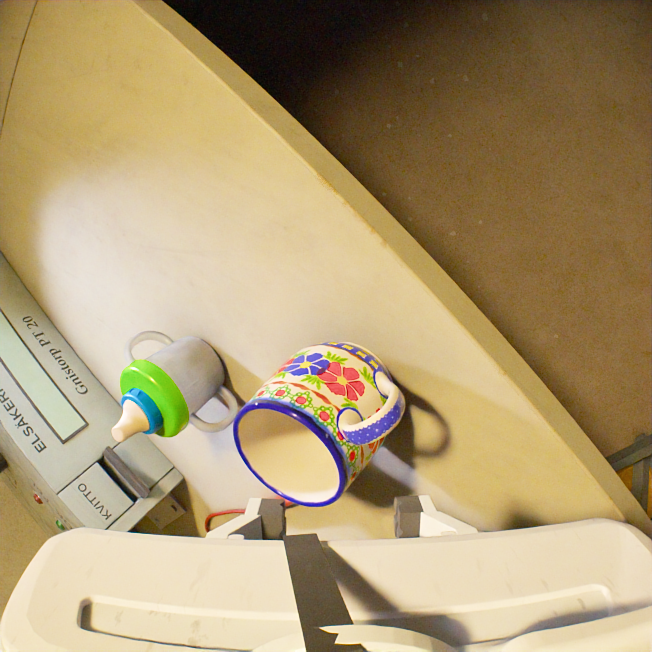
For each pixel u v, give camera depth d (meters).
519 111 1.006
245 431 0.333
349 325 0.358
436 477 0.385
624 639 0.081
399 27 1.039
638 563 0.116
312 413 0.288
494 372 0.317
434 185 1.190
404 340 0.341
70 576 0.122
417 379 0.351
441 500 0.395
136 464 0.567
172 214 0.396
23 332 0.564
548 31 0.885
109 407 0.585
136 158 0.387
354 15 1.072
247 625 0.113
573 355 1.204
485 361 0.317
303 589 0.113
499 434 0.337
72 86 0.387
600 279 1.084
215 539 0.151
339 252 0.334
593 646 0.081
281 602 0.120
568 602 0.113
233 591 0.124
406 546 0.145
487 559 0.135
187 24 0.337
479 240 1.198
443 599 0.119
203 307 0.428
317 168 0.318
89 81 0.374
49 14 0.361
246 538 0.176
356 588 0.126
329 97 1.211
